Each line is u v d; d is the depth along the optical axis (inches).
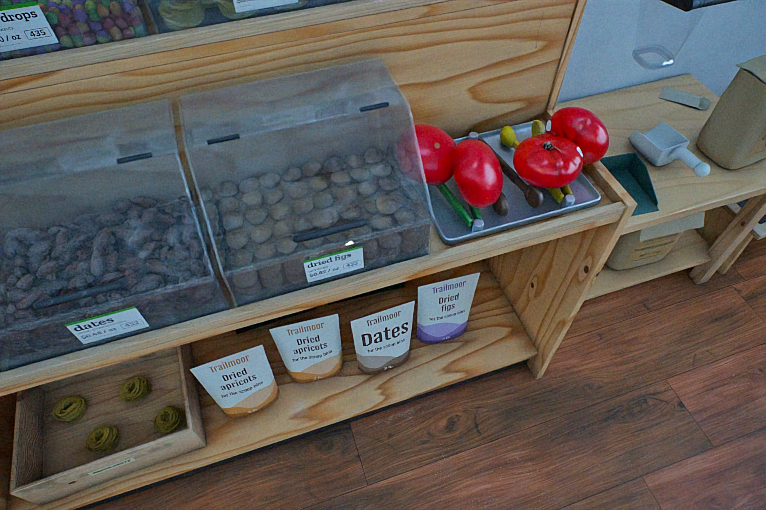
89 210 32.68
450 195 33.31
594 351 56.09
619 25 49.43
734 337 56.99
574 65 51.48
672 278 61.94
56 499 43.60
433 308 47.95
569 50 35.24
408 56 31.66
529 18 32.40
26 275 27.77
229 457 46.31
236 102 30.25
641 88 55.30
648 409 52.07
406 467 48.82
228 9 27.31
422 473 48.48
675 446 49.80
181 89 28.55
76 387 49.49
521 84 36.40
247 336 53.17
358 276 29.92
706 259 57.88
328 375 49.63
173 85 28.23
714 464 48.75
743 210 52.55
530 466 48.78
